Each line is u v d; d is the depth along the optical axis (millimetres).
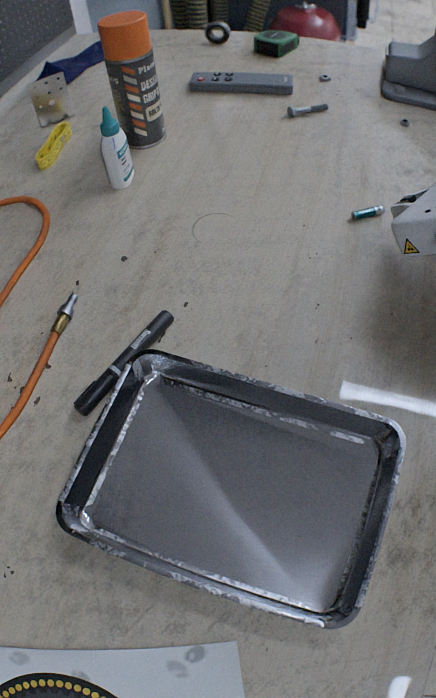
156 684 313
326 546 364
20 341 491
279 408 423
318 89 716
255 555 365
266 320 481
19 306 516
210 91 724
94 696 308
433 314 471
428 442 402
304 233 539
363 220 545
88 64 828
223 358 462
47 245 562
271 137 643
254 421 425
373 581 346
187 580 333
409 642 315
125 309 501
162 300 503
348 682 304
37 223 586
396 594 337
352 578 342
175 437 423
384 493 362
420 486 382
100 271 532
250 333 474
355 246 524
